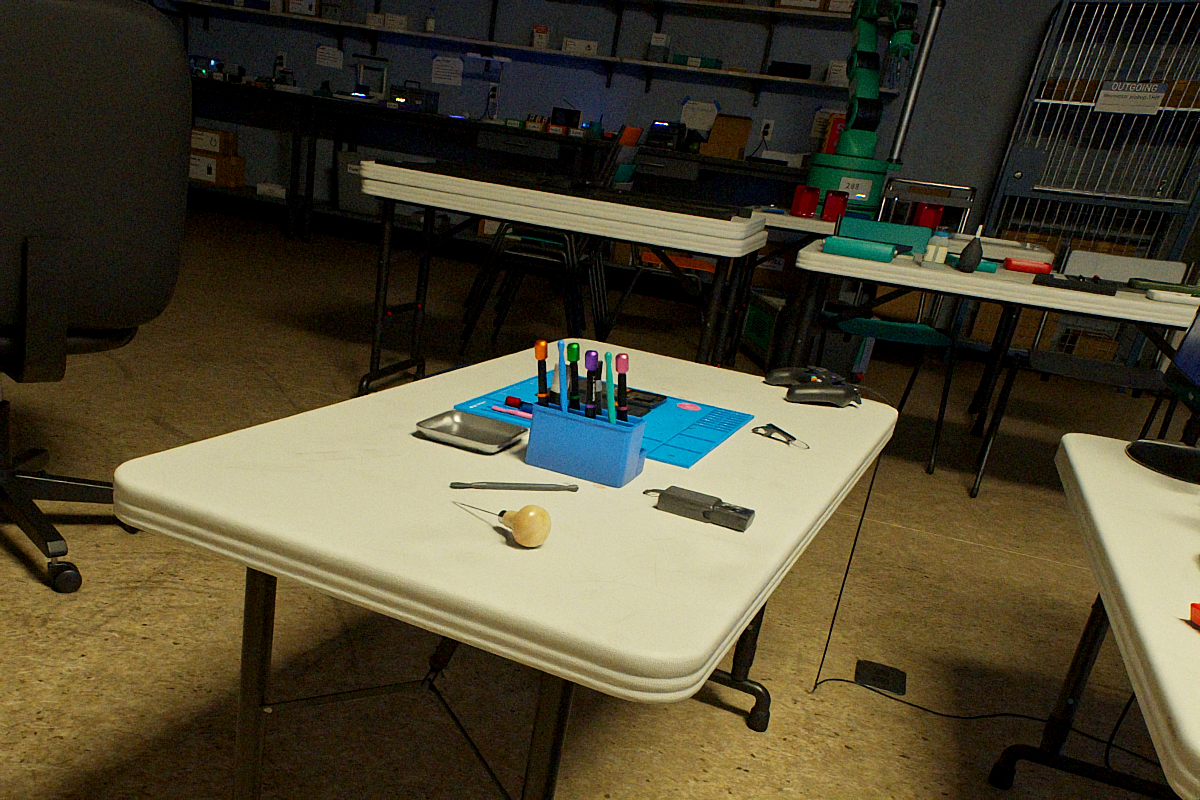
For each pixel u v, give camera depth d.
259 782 1.226
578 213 3.252
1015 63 6.276
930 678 2.347
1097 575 1.284
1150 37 6.031
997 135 6.404
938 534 3.286
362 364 4.360
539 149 6.656
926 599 2.775
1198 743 0.843
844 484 1.416
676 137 6.687
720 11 6.708
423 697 1.978
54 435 3.049
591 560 1.018
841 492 1.418
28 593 2.157
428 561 0.963
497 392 1.575
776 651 2.367
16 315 1.970
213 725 1.807
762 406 1.728
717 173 6.988
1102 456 1.697
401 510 1.075
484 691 2.029
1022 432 4.771
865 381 5.425
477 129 6.778
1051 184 5.816
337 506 1.061
